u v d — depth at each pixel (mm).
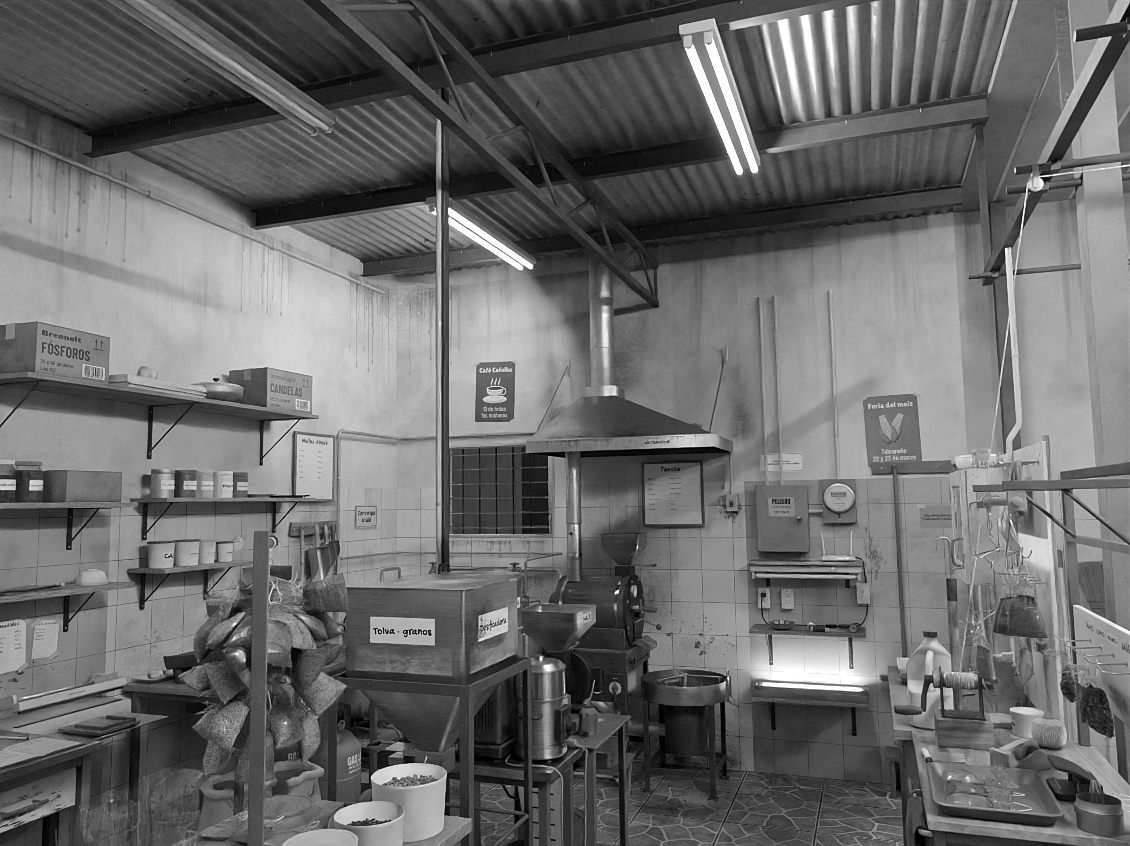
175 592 4150
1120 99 3596
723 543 5296
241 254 4703
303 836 1737
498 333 5951
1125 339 2439
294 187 4460
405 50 3145
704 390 5419
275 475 4887
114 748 3780
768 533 5107
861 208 4750
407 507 6081
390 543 6019
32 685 3427
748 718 5157
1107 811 1706
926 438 4949
